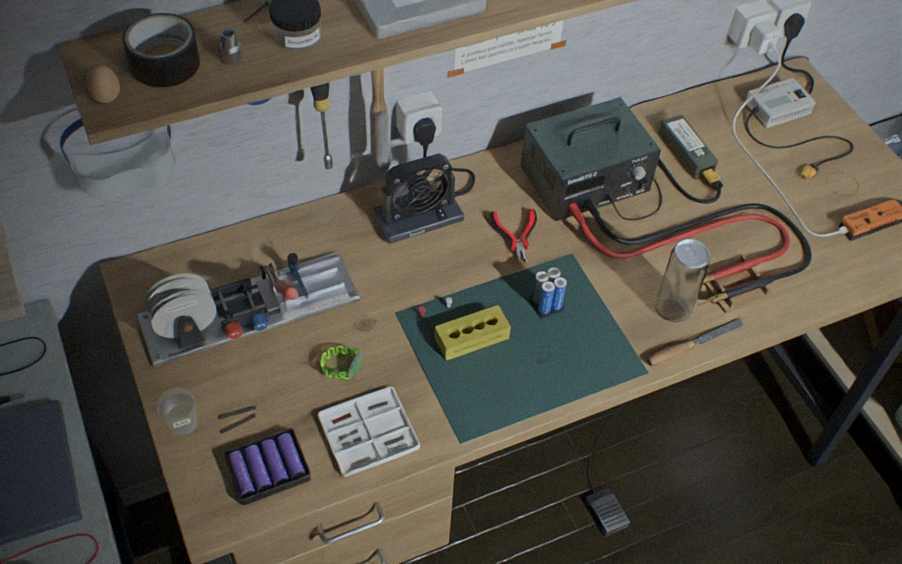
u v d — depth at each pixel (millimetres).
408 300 1829
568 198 1902
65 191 1703
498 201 1973
